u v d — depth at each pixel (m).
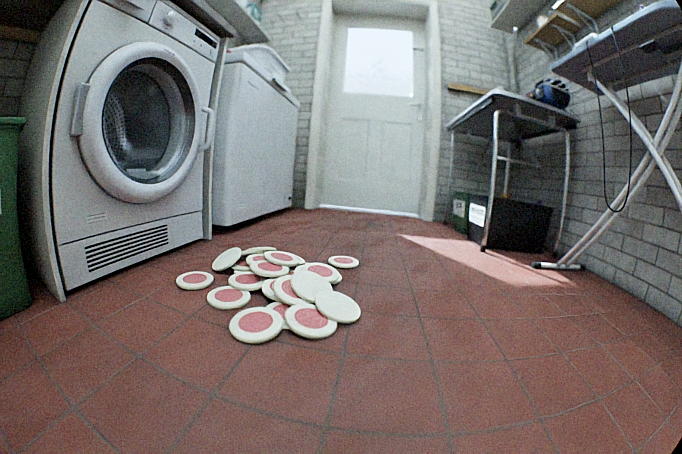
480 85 1.655
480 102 1.035
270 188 1.459
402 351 0.385
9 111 0.253
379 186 2.211
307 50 1.851
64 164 0.318
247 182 1.169
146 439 0.150
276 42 1.876
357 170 2.232
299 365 0.341
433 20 1.594
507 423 0.199
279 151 1.521
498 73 1.594
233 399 0.254
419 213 2.144
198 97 0.697
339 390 0.295
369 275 0.734
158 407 0.202
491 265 0.869
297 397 0.276
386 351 0.386
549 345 0.342
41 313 0.245
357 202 2.270
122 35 0.358
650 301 0.331
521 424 0.189
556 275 0.738
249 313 0.446
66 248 0.344
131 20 0.360
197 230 0.881
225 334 0.391
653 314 0.276
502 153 1.727
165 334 0.350
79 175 0.366
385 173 2.194
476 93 1.653
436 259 0.926
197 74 0.711
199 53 0.684
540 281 0.687
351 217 1.804
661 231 0.319
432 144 1.820
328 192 2.299
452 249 1.090
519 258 0.977
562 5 0.498
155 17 0.430
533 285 0.656
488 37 1.534
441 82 1.718
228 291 0.533
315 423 0.235
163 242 0.698
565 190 0.928
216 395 0.253
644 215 0.423
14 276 0.201
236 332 0.388
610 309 0.407
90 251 0.417
